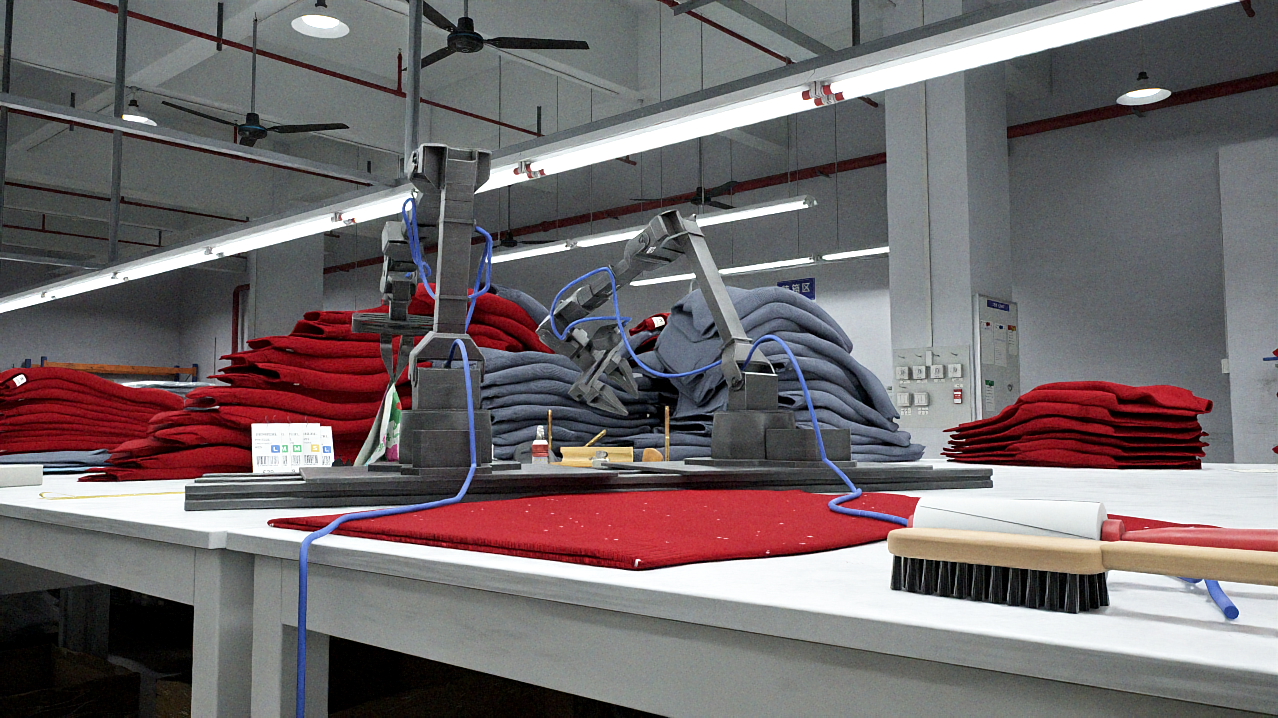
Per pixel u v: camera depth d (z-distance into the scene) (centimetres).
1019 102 943.4
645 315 1242.6
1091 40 902.6
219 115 1216.0
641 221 1174.6
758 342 146.3
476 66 1056.7
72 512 113.2
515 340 244.4
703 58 868.6
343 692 217.2
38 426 340.0
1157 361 851.9
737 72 869.1
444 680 218.9
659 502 110.8
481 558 69.8
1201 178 837.1
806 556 70.1
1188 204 842.6
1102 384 223.5
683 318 250.7
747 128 1048.7
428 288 151.8
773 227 1122.0
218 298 2007.1
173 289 2112.9
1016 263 937.0
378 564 74.8
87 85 939.0
